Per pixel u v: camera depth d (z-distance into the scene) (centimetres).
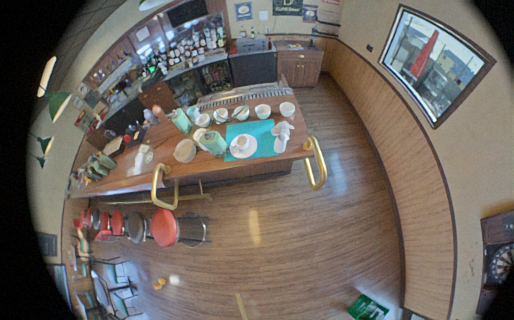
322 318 102.5
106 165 62.5
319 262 141.2
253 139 80.6
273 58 190.2
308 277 133.2
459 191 51.8
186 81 209.6
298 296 121.6
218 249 146.0
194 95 238.6
